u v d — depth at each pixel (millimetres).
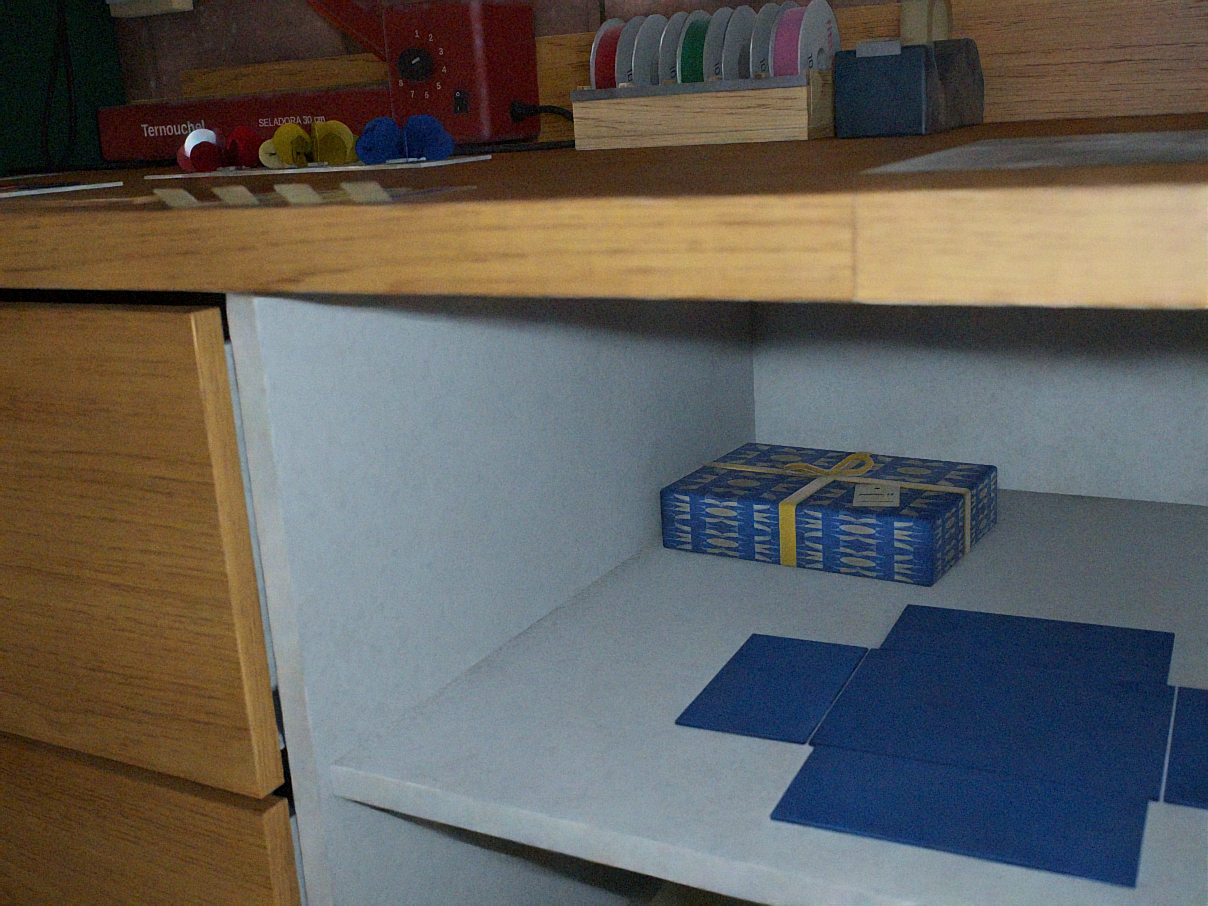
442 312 718
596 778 630
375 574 683
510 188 553
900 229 410
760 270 436
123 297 1229
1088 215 383
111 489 642
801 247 427
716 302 1034
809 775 614
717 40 927
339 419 649
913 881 532
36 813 745
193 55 1364
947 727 651
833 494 895
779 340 1093
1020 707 667
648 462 949
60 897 755
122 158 1224
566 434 844
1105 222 381
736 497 903
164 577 640
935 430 1047
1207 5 873
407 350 693
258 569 651
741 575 883
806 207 423
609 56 953
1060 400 994
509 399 783
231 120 1146
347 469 657
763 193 436
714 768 632
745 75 926
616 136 944
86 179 1021
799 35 878
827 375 1080
